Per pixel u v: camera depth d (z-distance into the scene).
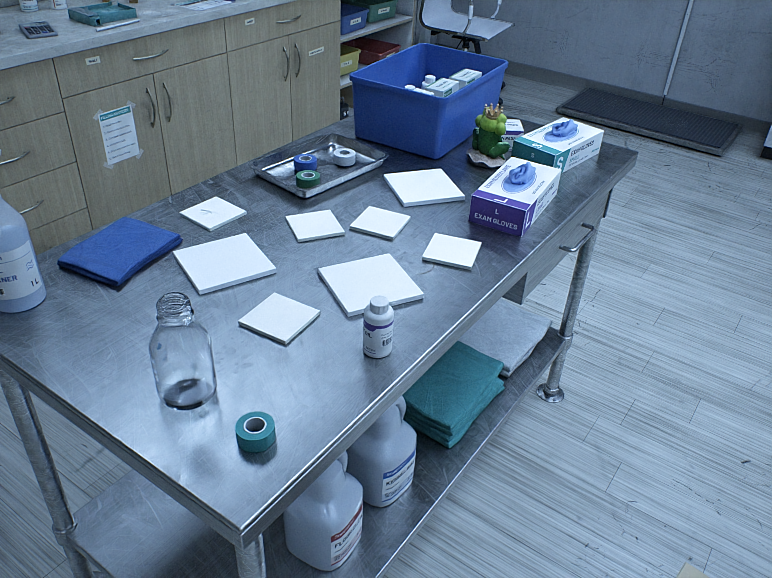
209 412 0.988
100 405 0.989
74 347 1.090
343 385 1.048
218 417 0.981
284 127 3.481
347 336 1.146
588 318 2.724
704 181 3.838
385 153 1.694
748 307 2.840
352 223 1.444
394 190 1.577
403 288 1.250
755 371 2.505
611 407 2.315
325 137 1.773
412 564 1.796
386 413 1.532
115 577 1.451
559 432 2.209
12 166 2.382
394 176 1.632
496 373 1.898
